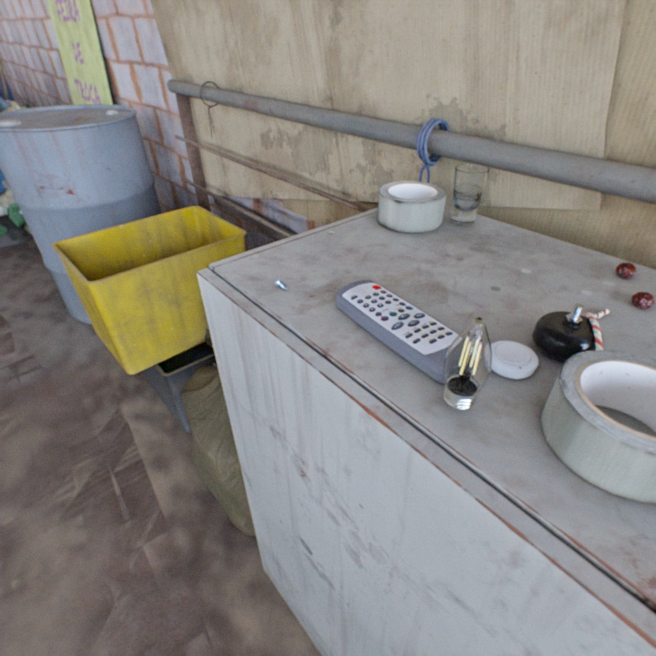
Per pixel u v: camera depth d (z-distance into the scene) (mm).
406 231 640
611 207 643
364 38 856
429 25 742
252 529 1150
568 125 637
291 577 847
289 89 1094
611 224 652
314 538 618
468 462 309
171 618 1036
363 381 379
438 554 356
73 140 1577
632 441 262
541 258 569
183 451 1437
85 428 1525
